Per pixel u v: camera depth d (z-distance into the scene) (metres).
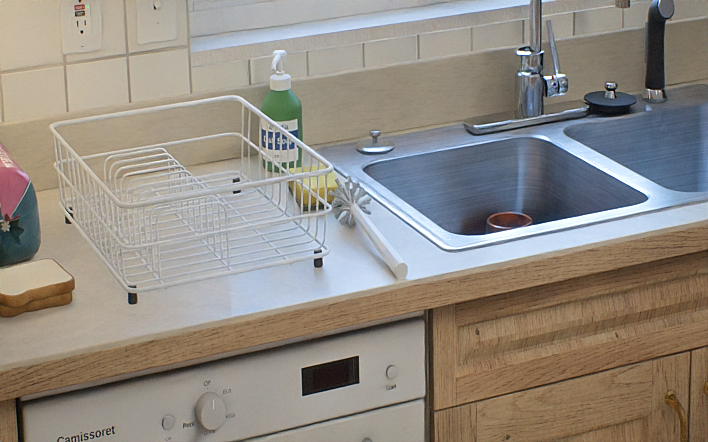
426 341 2.483
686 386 2.671
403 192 2.920
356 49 2.987
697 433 2.700
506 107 3.123
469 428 2.521
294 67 2.946
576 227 2.558
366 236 2.555
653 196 2.672
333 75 2.968
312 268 2.442
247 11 2.996
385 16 3.067
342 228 2.590
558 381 2.575
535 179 3.000
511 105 3.127
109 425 2.288
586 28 3.171
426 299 2.404
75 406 2.262
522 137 2.994
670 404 2.660
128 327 2.266
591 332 2.585
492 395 2.525
